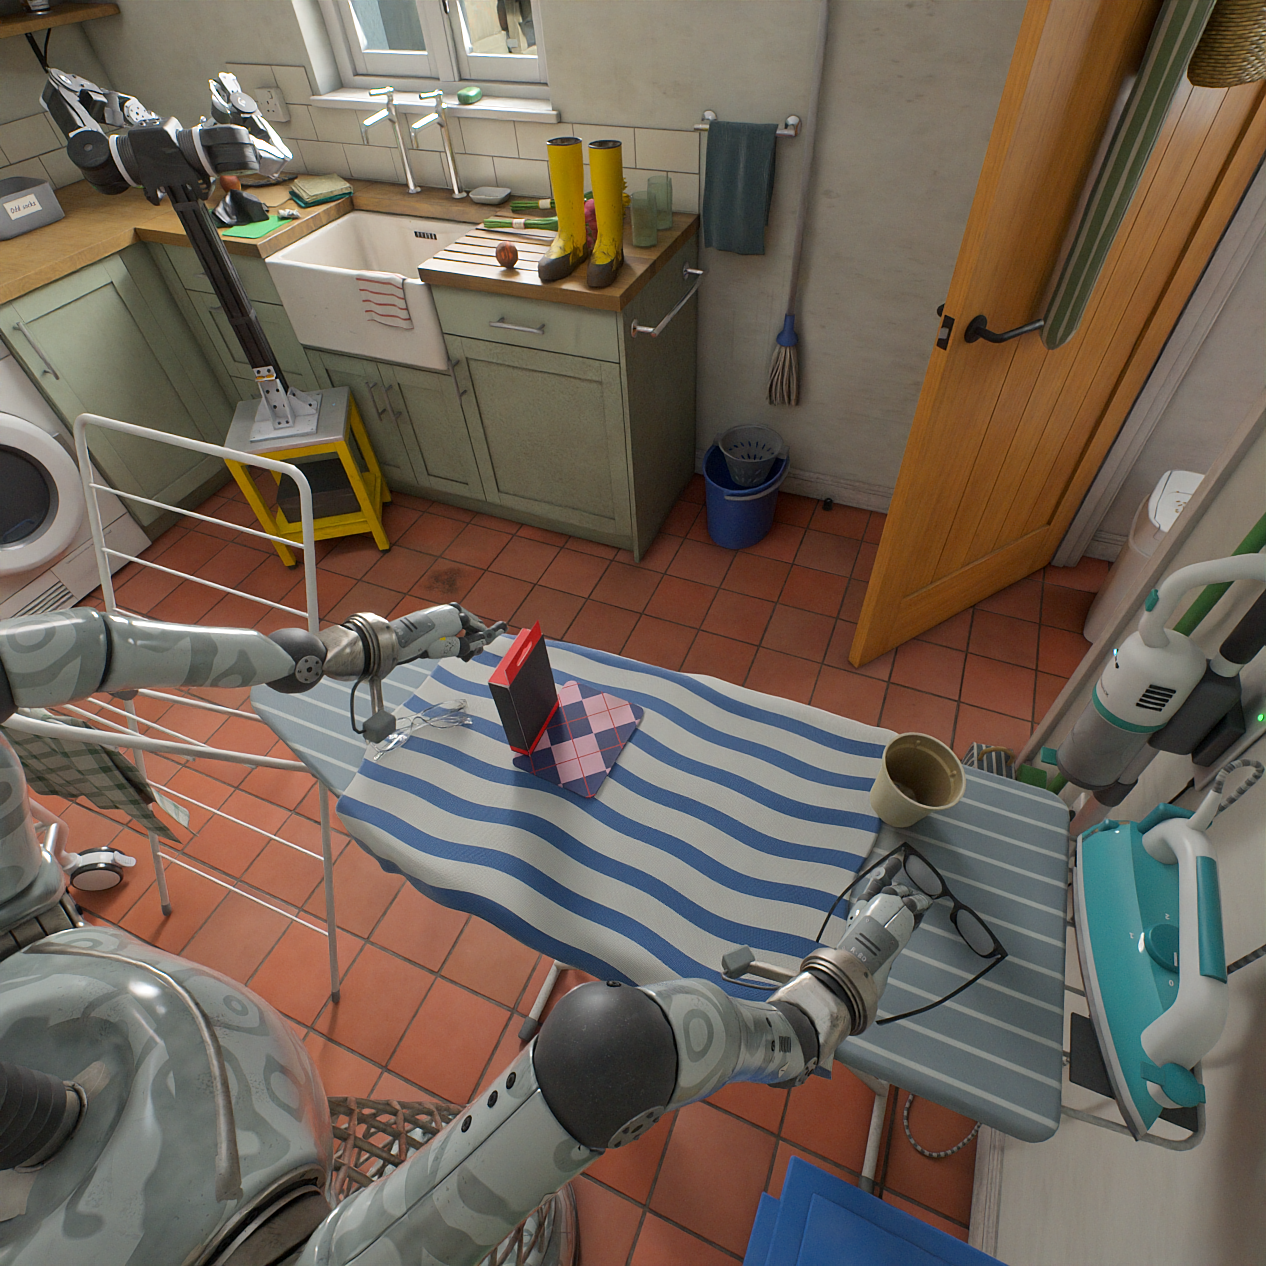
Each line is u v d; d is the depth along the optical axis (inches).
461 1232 13.12
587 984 14.42
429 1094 56.48
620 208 68.97
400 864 32.32
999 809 32.80
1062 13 39.37
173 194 69.43
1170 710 34.76
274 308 88.54
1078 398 69.13
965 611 88.15
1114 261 57.64
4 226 84.56
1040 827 32.15
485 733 36.61
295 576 97.07
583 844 32.40
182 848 71.18
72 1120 15.58
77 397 86.99
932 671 82.19
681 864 31.60
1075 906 29.92
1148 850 28.47
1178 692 33.73
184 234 84.55
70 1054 16.59
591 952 29.27
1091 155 48.39
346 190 90.16
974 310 51.89
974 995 27.71
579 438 84.84
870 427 93.31
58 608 92.43
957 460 64.97
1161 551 50.05
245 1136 15.88
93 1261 13.61
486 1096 13.95
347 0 85.60
